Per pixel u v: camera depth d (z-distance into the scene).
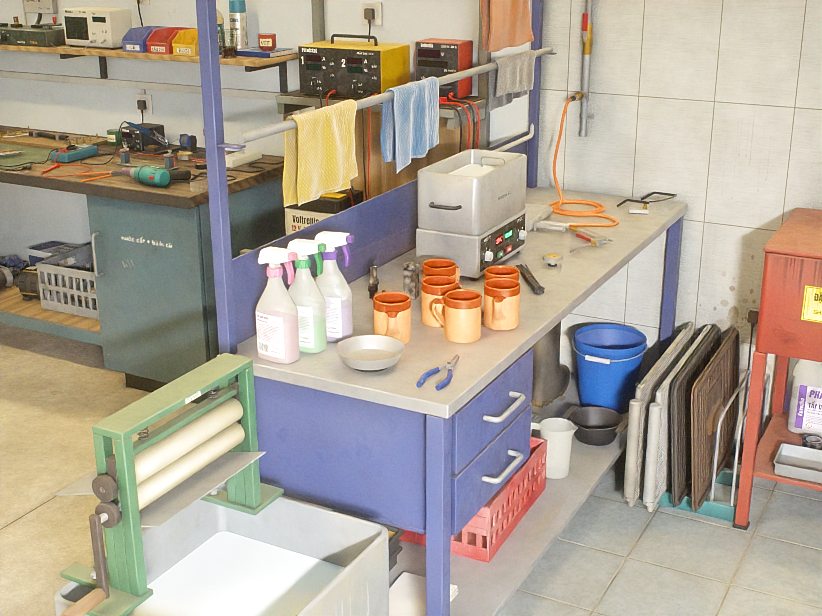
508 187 2.964
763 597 3.016
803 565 3.162
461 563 2.862
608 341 3.818
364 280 2.909
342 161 2.599
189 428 2.047
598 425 3.596
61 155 4.303
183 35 4.241
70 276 4.472
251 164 4.265
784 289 3.068
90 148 4.409
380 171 4.185
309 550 2.310
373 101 2.686
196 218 3.852
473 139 3.779
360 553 2.244
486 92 3.858
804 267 3.023
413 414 2.263
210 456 2.096
